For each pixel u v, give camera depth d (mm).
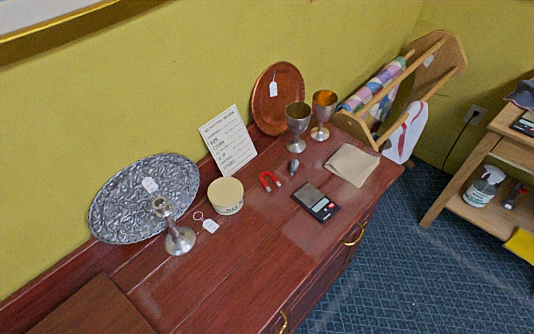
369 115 1658
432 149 2122
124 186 853
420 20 1713
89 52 625
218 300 833
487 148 1376
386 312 1664
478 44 1610
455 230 1915
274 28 955
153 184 899
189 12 727
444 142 2035
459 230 1915
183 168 948
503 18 1497
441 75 1672
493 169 1566
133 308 746
